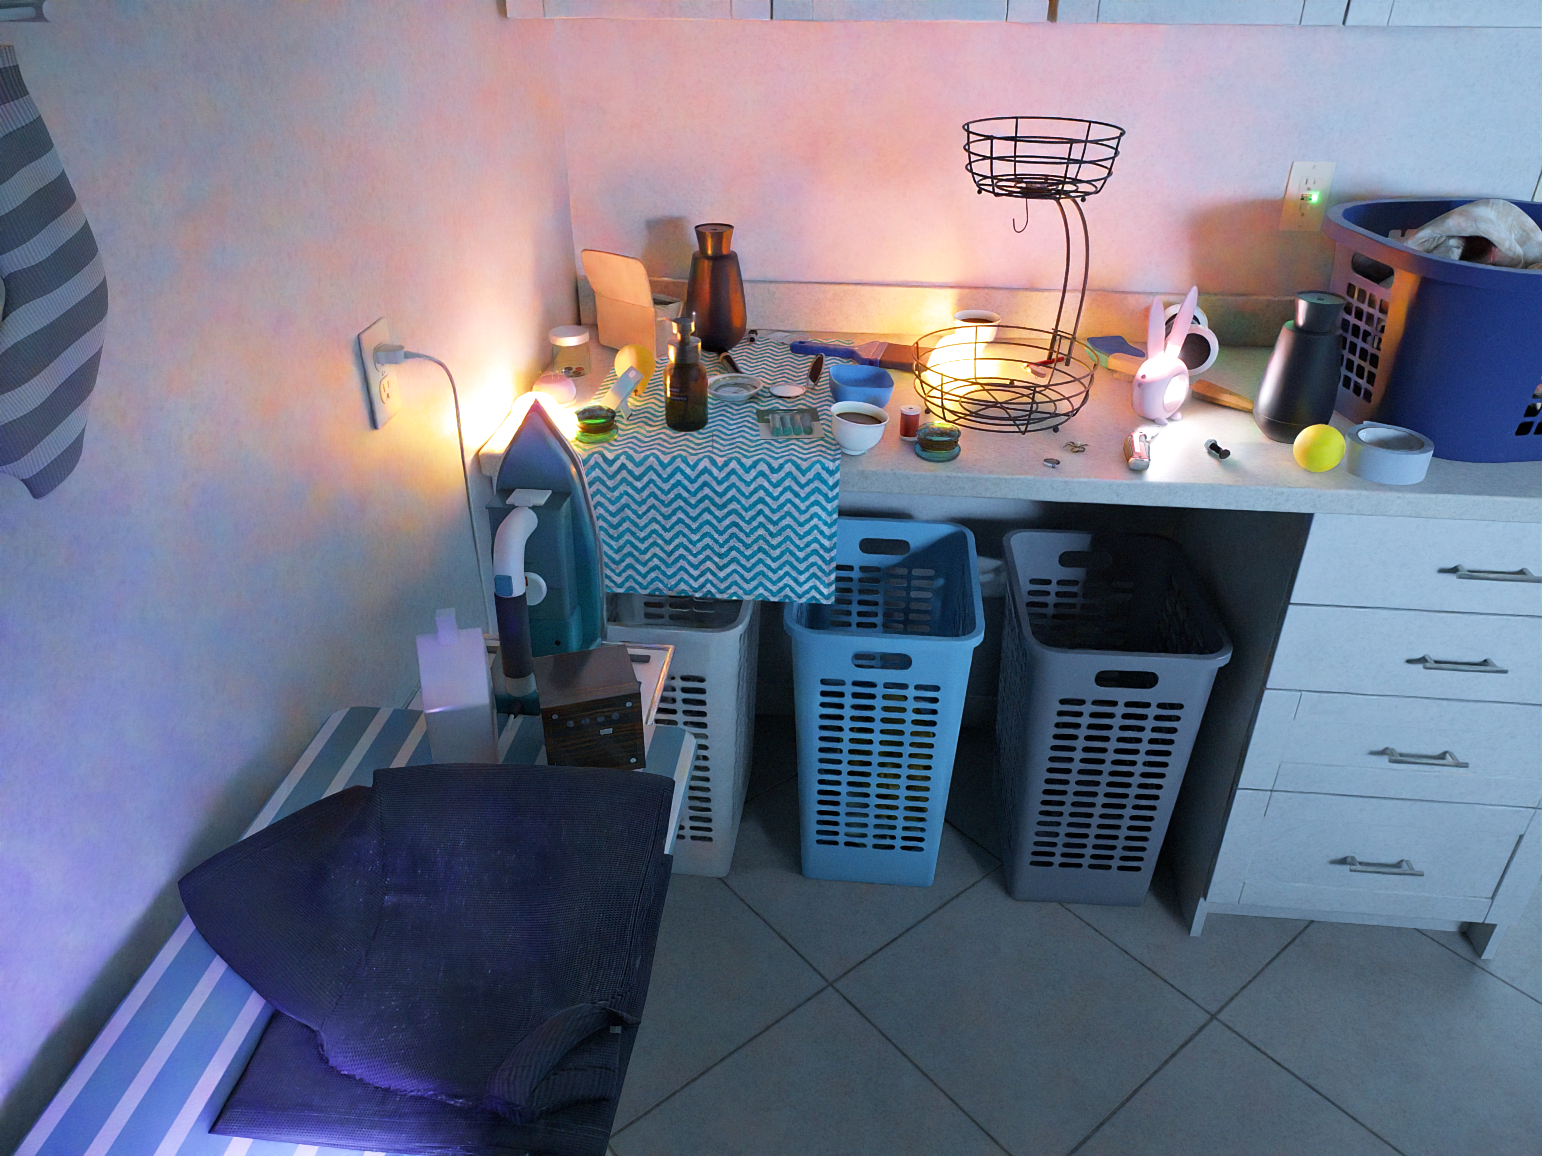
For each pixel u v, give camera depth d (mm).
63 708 802
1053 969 1931
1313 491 1503
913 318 2046
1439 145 1831
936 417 1718
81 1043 840
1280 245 1935
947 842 2199
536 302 1854
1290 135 1846
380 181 1260
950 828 2233
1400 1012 1856
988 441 1638
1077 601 2144
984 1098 1719
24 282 674
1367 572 1577
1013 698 1994
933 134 1901
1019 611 1842
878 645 1780
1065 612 2157
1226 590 1892
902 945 1976
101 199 814
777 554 1627
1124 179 1907
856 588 2193
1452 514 1500
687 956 1954
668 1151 1643
